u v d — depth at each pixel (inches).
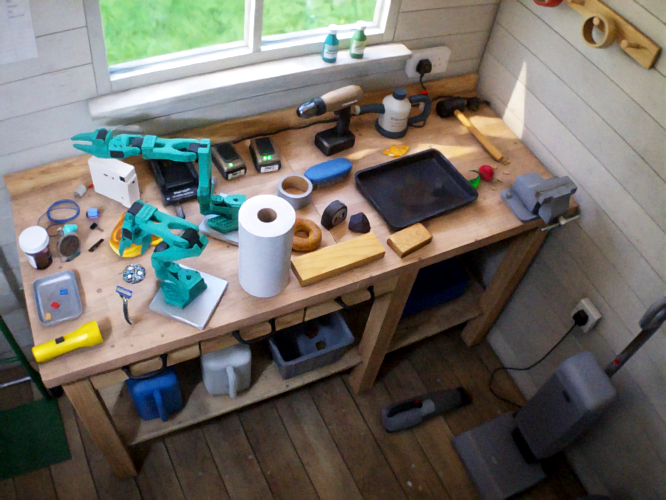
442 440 86.26
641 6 54.38
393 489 80.57
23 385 83.02
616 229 66.57
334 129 71.41
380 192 67.83
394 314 73.17
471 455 82.84
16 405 80.78
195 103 65.04
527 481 79.79
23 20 48.24
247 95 67.59
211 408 75.40
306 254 59.51
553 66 68.65
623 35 56.91
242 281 56.69
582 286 74.40
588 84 64.44
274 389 78.33
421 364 94.45
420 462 83.64
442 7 70.13
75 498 73.60
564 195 64.59
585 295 74.26
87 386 54.74
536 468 81.02
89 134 52.94
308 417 86.44
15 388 82.47
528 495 81.53
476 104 79.80
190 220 62.06
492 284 86.47
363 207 66.17
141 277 56.39
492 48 77.80
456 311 90.00
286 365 73.96
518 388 93.33
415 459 83.88
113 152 52.90
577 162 69.66
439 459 84.22
